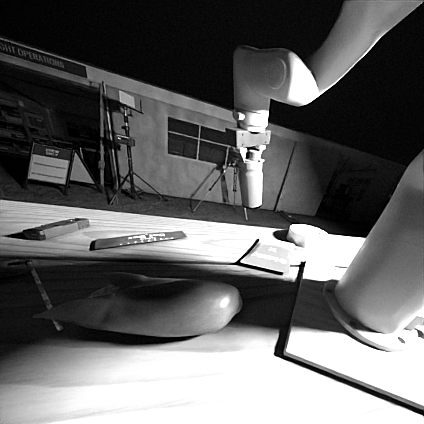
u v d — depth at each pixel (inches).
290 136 112.83
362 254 7.36
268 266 10.69
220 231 15.75
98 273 7.62
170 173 108.84
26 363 4.22
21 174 95.56
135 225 13.33
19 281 6.43
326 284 9.45
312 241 15.50
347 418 4.43
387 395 5.07
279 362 5.45
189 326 4.93
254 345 5.83
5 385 3.80
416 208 5.76
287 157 120.77
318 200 145.14
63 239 9.61
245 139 13.55
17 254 7.80
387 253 6.13
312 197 142.20
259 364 5.27
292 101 11.18
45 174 73.89
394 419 4.61
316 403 4.61
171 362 4.86
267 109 12.57
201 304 5.24
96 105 210.02
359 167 215.35
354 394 5.00
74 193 81.44
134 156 100.02
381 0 6.57
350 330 6.74
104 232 11.30
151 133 96.41
